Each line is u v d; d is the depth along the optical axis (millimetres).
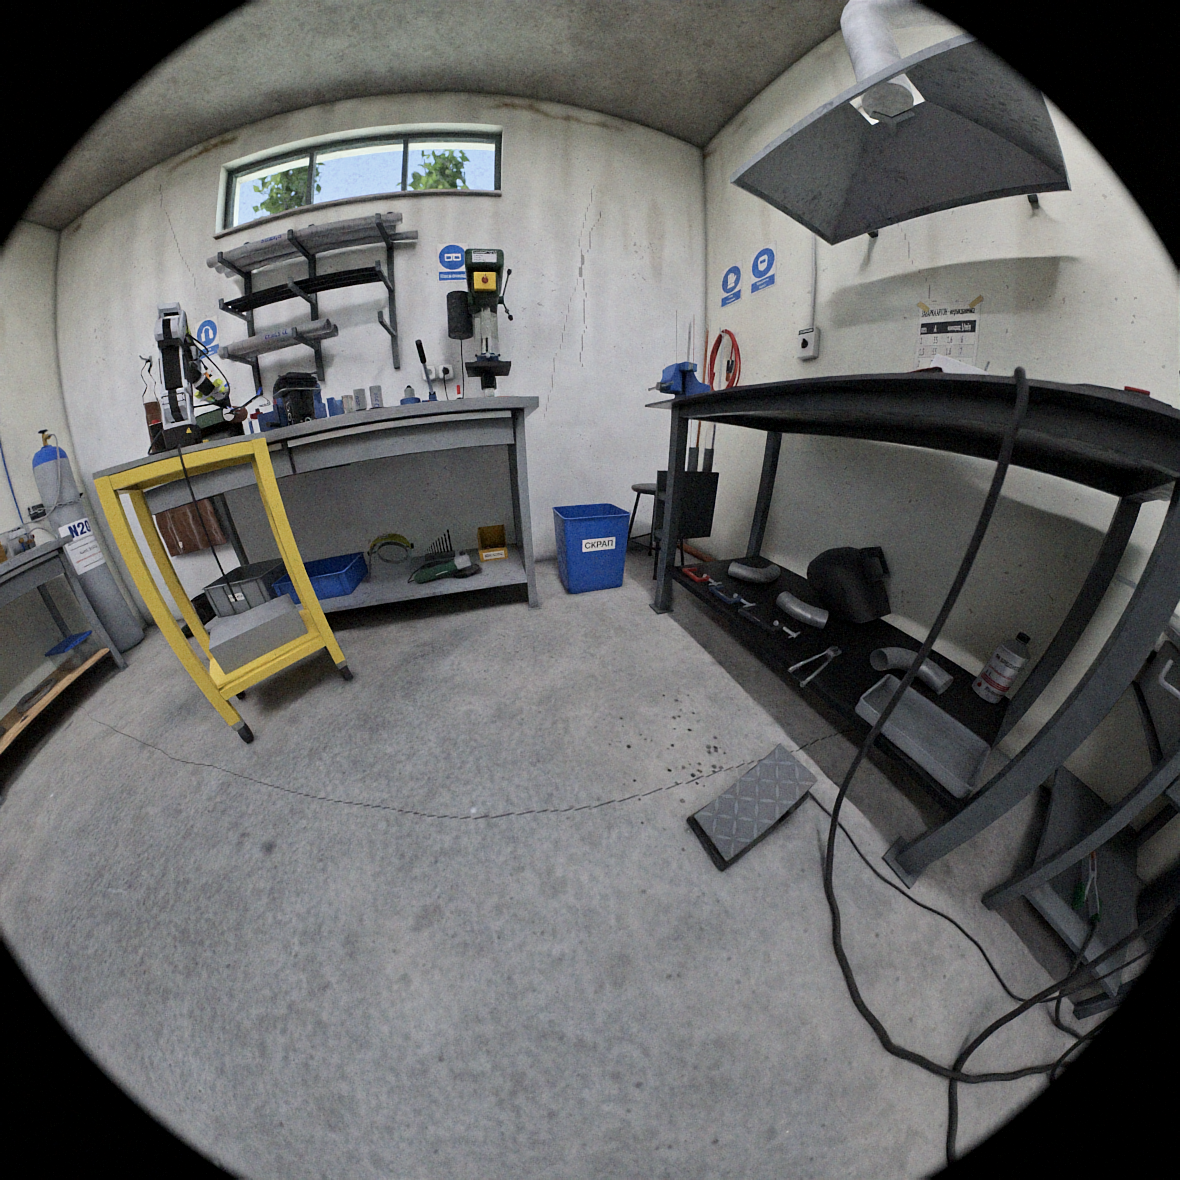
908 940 230
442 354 1228
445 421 916
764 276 1004
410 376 1229
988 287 287
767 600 972
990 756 474
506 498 1687
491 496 1654
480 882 437
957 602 643
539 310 1255
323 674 929
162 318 281
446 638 1166
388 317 1055
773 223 822
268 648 695
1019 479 407
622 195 1007
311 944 269
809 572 927
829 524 1107
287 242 604
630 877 452
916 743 375
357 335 1044
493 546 1594
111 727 457
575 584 1477
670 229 1157
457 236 952
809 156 334
